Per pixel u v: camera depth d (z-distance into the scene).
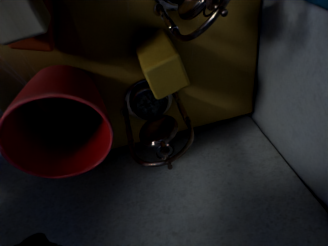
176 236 0.322
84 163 0.316
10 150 0.281
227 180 0.370
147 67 0.271
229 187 0.361
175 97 0.367
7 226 0.372
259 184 0.358
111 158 0.437
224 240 0.310
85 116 0.365
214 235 0.316
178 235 0.322
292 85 0.322
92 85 0.314
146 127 0.337
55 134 0.345
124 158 0.433
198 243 0.312
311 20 0.266
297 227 0.310
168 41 0.294
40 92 0.250
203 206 0.346
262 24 0.354
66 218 0.365
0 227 0.373
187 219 0.336
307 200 0.332
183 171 0.394
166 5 0.312
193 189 0.367
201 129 0.456
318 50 0.266
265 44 0.358
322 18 0.252
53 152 0.326
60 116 0.363
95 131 0.335
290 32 0.302
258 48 0.379
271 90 0.373
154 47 0.296
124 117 0.374
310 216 0.317
